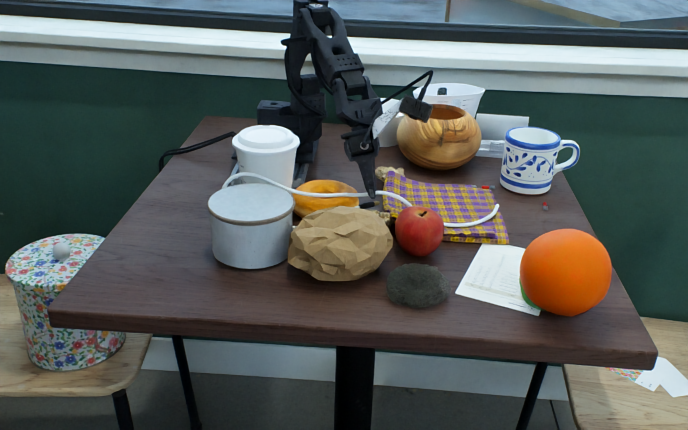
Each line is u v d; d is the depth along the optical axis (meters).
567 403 1.725
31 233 1.634
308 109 1.086
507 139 1.066
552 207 1.041
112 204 1.583
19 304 1.067
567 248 0.723
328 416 1.652
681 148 1.424
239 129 1.303
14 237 1.643
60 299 0.784
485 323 0.767
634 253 1.541
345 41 0.990
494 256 0.900
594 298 0.724
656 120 1.401
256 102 1.444
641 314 1.612
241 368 1.762
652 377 1.130
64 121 1.498
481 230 0.939
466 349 0.748
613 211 1.498
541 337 0.748
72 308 0.769
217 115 1.464
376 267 0.831
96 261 0.859
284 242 0.860
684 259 1.539
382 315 0.773
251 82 1.425
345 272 0.807
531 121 1.419
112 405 1.669
